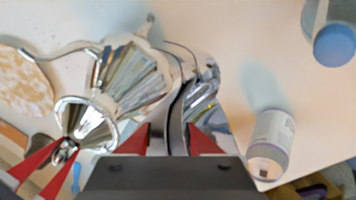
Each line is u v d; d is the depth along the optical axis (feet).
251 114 2.040
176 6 1.788
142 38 1.765
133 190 0.423
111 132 1.567
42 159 1.341
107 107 1.586
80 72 2.349
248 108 2.021
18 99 2.754
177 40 1.912
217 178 0.471
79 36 2.155
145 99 1.756
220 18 1.741
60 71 2.416
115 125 1.533
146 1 1.834
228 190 0.426
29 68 2.479
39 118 2.863
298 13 1.587
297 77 1.786
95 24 2.052
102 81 1.656
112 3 1.919
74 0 2.000
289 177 2.241
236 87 1.961
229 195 0.412
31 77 2.534
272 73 1.824
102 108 1.497
